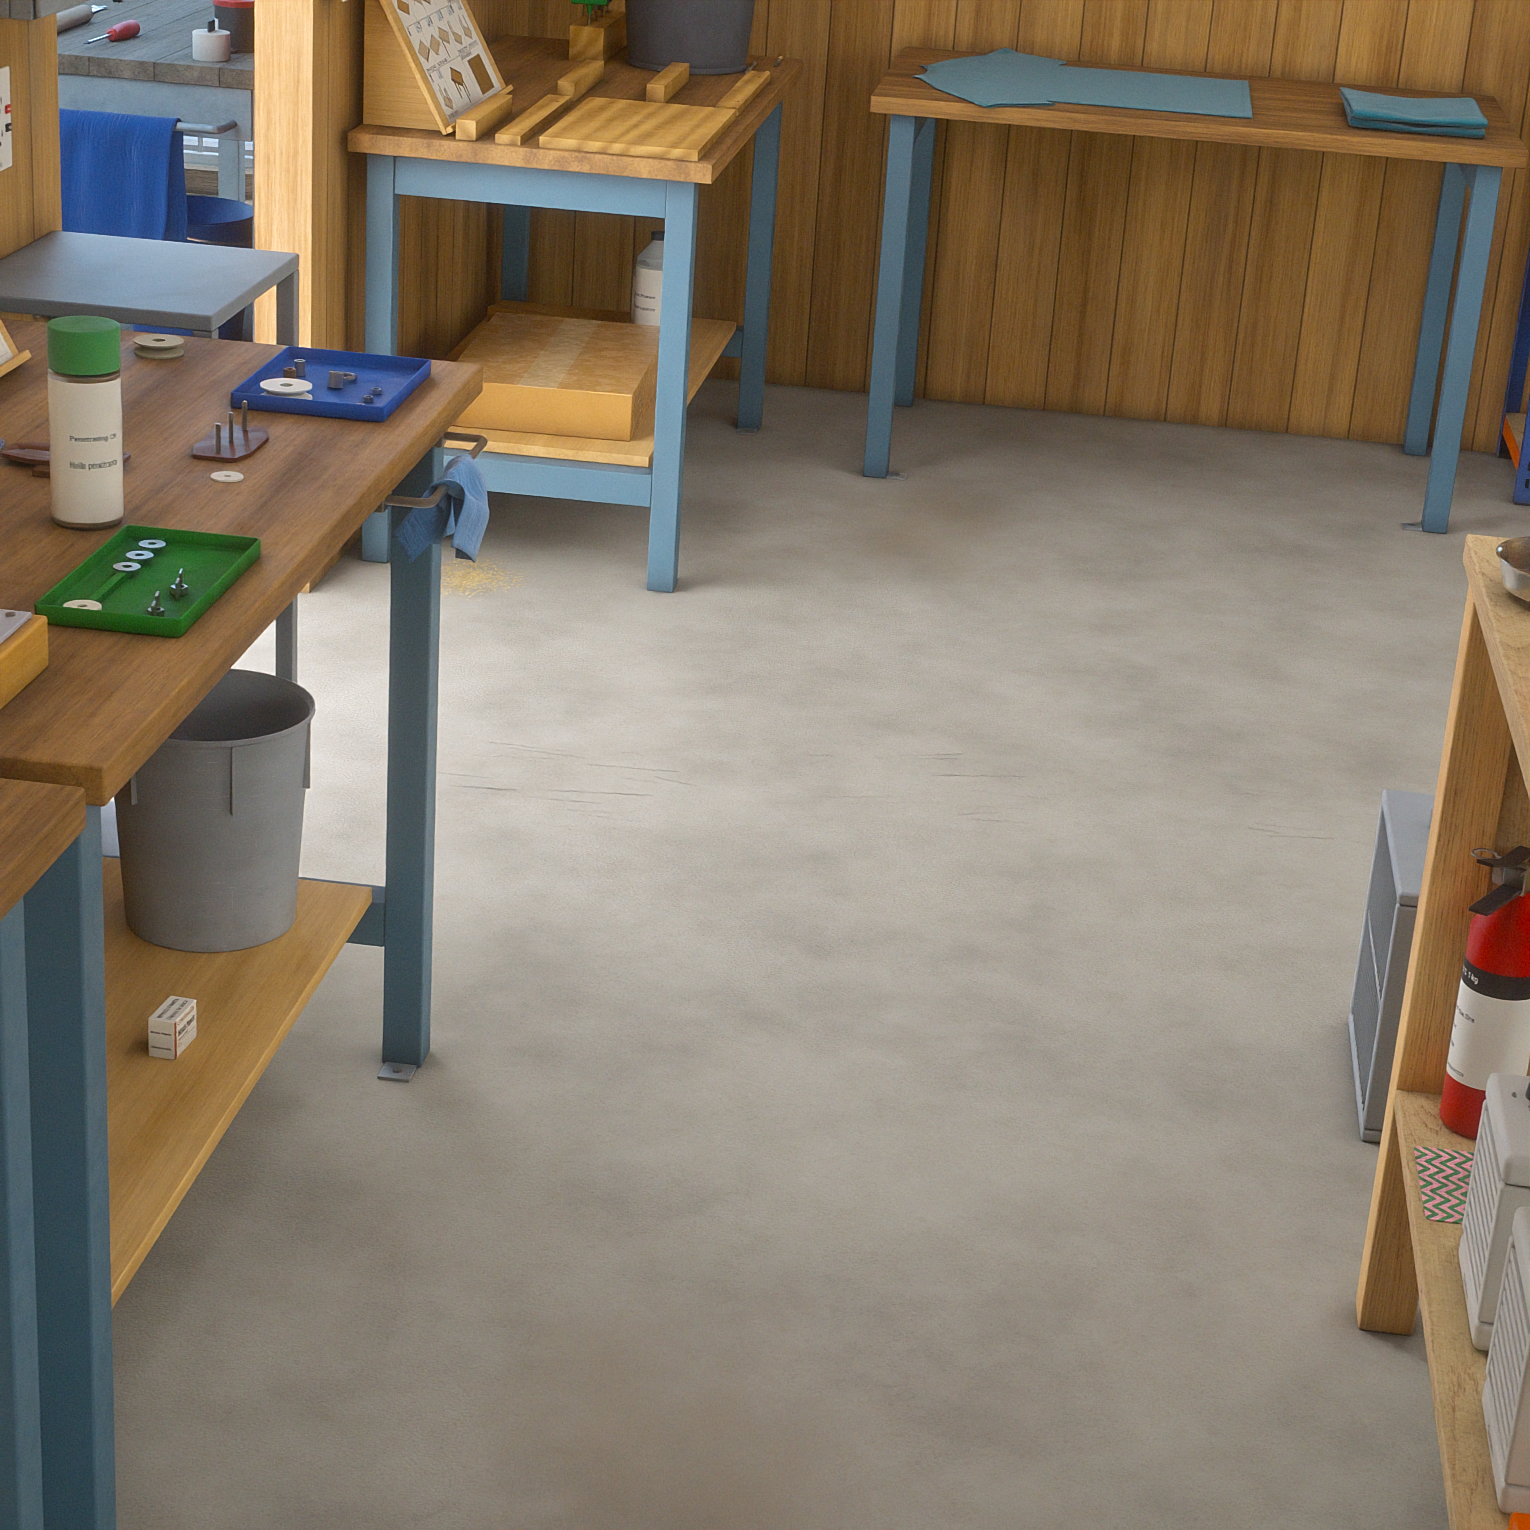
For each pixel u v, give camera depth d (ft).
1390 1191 10.528
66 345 8.917
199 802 10.945
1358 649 17.840
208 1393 9.919
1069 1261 11.060
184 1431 9.711
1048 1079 12.408
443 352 20.392
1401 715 16.812
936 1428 10.001
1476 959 9.876
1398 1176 10.502
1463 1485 8.193
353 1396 9.957
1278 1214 11.484
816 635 17.445
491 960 13.121
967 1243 11.134
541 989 12.886
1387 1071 11.942
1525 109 21.366
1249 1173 11.771
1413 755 16.231
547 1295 10.614
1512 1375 8.069
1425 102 20.025
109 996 10.839
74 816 7.215
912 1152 11.754
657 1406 10.016
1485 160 19.184
